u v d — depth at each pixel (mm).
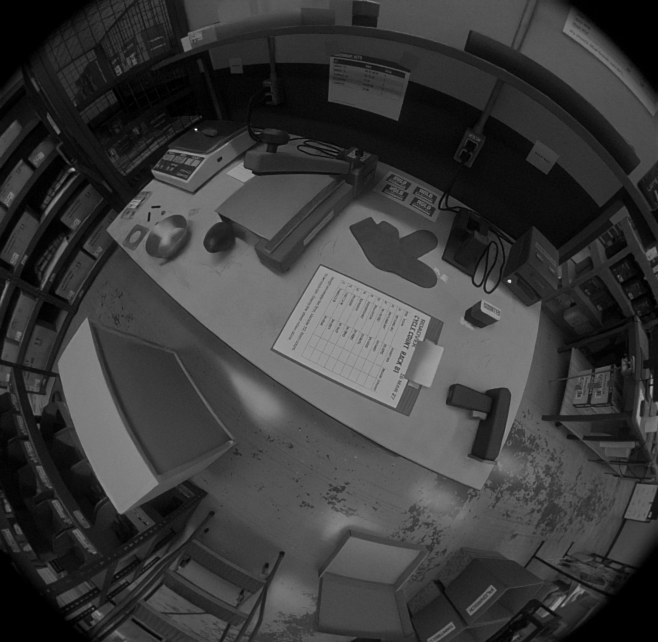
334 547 961
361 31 156
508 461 1103
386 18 188
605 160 94
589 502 756
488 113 304
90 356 565
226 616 376
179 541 886
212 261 521
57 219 994
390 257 513
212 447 926
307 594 793
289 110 614
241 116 714
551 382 1270
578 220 341
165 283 503
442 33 173
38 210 724
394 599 660
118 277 1523
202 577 775
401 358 449
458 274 518
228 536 955
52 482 257
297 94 533
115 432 491
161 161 589
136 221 582
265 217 478
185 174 553
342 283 498
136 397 684
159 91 619
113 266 1563
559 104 96
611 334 754
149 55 257
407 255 522
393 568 878
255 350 456
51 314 1293
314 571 884
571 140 199
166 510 840
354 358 449
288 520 1027
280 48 359
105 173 481
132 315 1413
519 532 857
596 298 972
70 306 1312
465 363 450
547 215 420
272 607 714
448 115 387
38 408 1035
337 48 323
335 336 462
